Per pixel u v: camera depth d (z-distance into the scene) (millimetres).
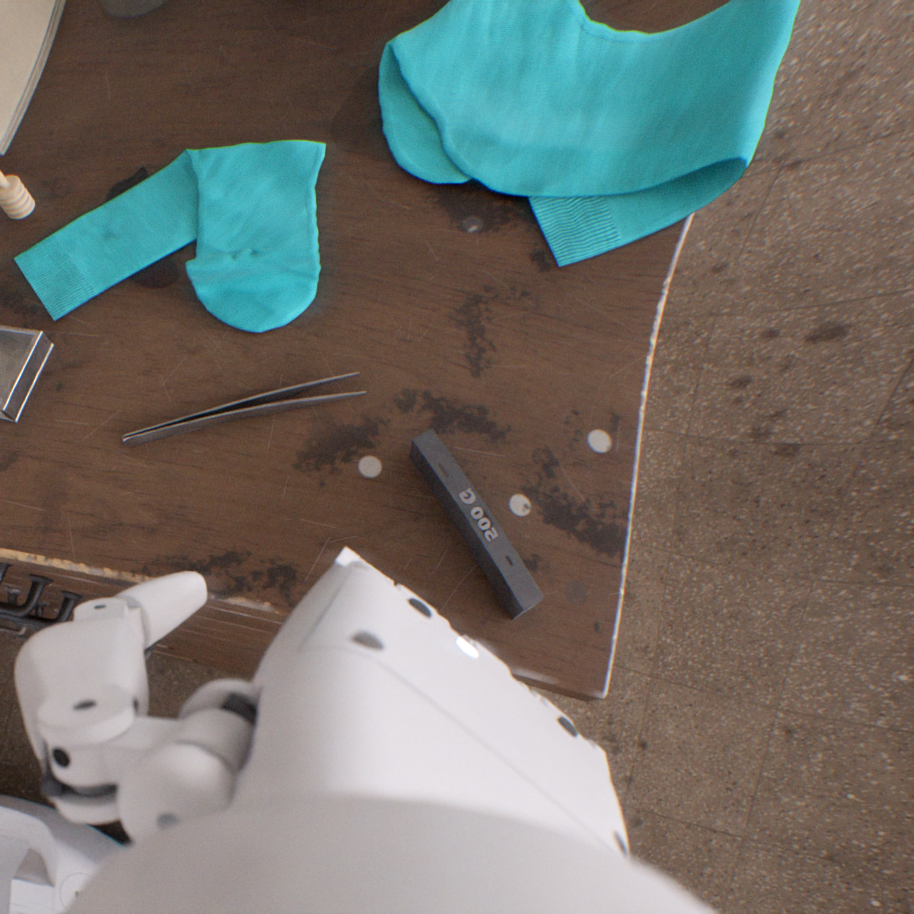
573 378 274
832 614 971
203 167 332
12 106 387
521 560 262
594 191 271
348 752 79
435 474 277
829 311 1008
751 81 250
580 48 279
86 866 1002
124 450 346
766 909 972
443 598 293
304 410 318
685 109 260
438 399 297
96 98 373
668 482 1066
